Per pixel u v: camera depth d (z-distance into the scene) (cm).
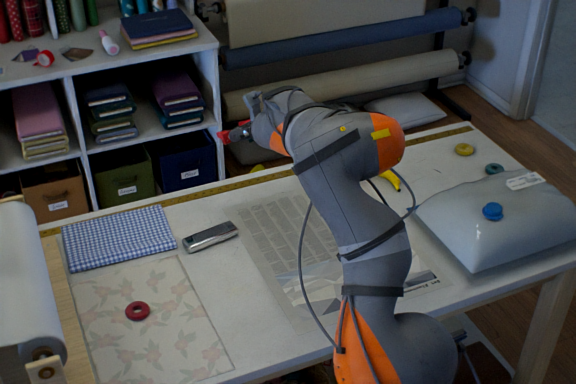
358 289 129.9
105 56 294.1
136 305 176.1
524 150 400.6
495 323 294.0
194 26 318.5
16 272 159.0
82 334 170.3
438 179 222.5
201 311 176.6
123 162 352.1
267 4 344.6
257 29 350.3
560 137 411.3
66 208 327.1
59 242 198.0
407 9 379.8
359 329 128.4
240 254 194.1
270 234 200.9
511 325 292.9
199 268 189.5
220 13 369.8
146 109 340.2
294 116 155.5
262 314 176.0
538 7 383.8
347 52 416.7
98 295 180.9
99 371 161.1
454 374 134.6
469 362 135.1
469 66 459.0
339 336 129.9
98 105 303.2
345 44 373.8
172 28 299.5
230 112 365.2
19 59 292.2
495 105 440.2
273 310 177.1
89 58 292.7
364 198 131.7
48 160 305.6
